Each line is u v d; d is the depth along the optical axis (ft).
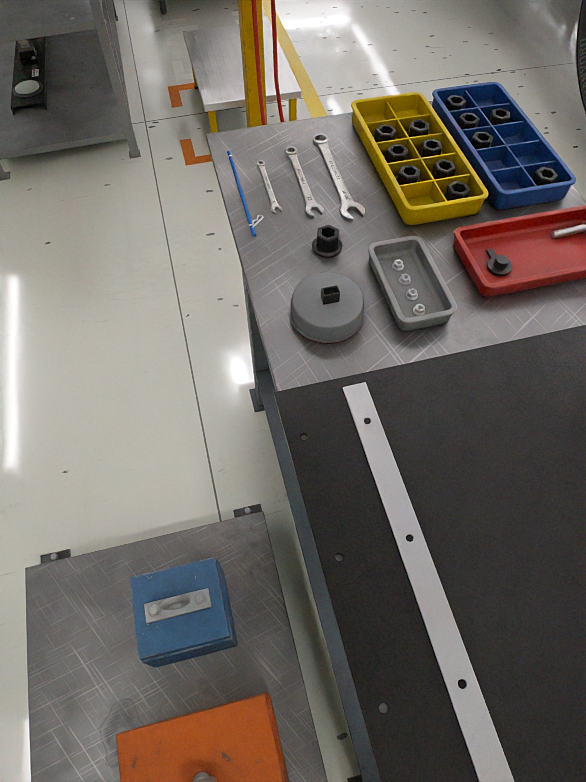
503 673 1.833
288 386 2.434
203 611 3.897
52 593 4.455
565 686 1.811
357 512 2.121
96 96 7.991
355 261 2.816
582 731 1.743
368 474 2.201
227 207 3.022
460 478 2.193
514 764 1.698
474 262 2.683
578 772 1.685
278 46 7.898
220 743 3.372
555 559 2.028
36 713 4.011
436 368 2.460
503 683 1.817
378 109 3.393
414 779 1.680
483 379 2.431
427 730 1.748
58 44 8.767
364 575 2.000
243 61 6.376
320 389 2.403
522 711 1.774
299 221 2.965
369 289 2.721
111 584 4.495
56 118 7.716
